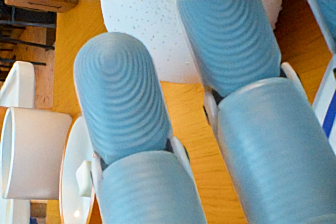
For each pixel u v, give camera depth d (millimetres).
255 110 89
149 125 91
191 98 302
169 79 226
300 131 87
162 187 85
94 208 354
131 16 208
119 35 94
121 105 90
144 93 91
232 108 92
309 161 84
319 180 83
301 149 85
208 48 95
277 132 87
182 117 311
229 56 93
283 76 95
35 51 5188
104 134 91
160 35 205
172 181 87
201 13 94
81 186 389
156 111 92
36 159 506
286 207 83
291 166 84
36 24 3834
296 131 87
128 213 85
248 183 88
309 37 211
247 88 91
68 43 582
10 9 4325
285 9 227
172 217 83
